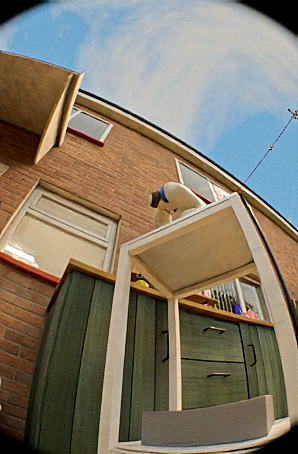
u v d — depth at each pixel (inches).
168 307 37.06
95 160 107.37
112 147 128.21
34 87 67.09
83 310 31.45
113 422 14.38
